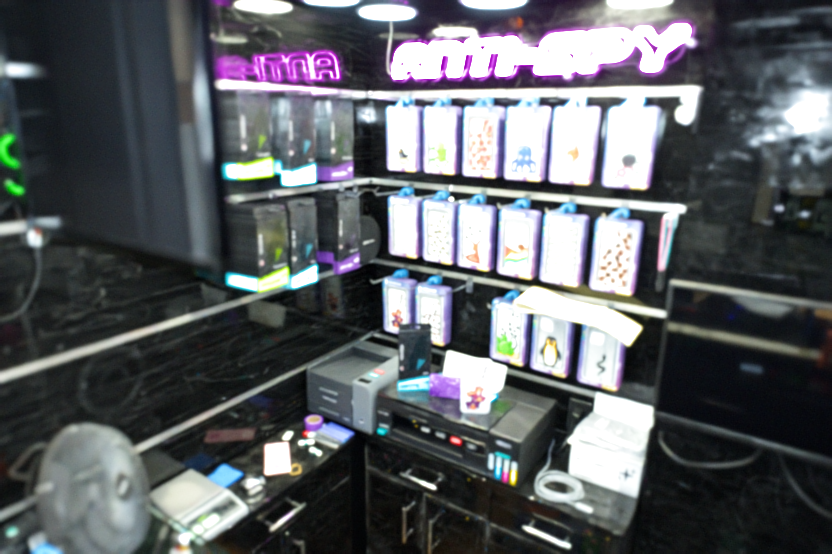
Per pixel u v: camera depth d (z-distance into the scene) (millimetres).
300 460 1619
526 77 1568
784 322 1087
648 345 1545
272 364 1697
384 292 1961
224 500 1393
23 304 1098
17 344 1101
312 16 1601
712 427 1229
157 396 1382
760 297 1096
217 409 1558
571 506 1414
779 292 1162
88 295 1201
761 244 1161
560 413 1744
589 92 1493
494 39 1565
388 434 1697
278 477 1541
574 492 1452
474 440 1518
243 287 1462
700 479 1339
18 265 1079
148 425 1375
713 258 1217
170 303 1370
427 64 1708
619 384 1588
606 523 1356
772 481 1251
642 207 1473
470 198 1752
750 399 1166
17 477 922
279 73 1535
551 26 1500
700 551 1378
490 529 1560
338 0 1517
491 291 1784
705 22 1305
